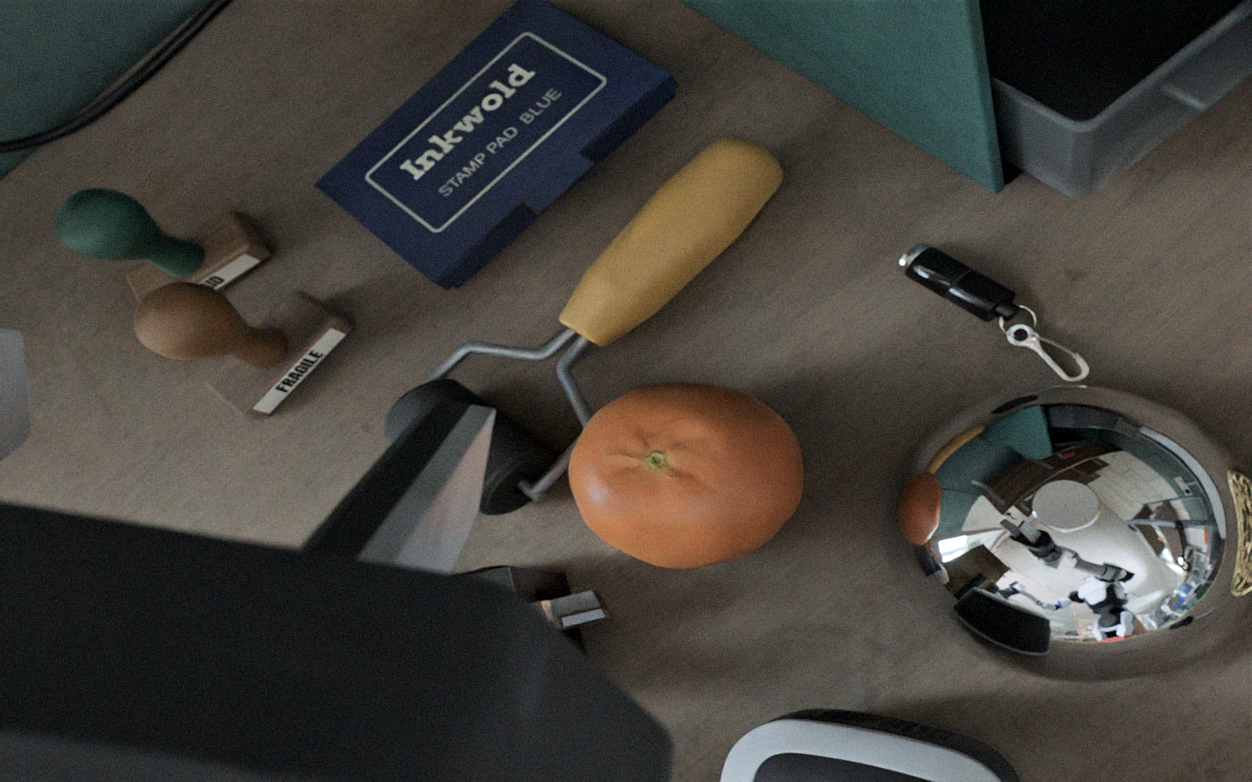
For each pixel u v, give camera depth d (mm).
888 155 344
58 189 475
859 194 344
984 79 256
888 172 343
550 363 362
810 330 334
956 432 278
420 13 435
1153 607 245
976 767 233
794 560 313
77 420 427
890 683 294
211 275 409
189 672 63
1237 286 296
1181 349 296
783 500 287
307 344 380
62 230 368
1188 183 310
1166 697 271
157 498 401
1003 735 280
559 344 343
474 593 75
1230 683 267
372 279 399
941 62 261
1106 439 256
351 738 60
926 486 273
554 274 373
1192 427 266
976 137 289
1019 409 272
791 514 296
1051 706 279
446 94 394
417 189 384
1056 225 319
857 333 329
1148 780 266
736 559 319
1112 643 251
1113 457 252
